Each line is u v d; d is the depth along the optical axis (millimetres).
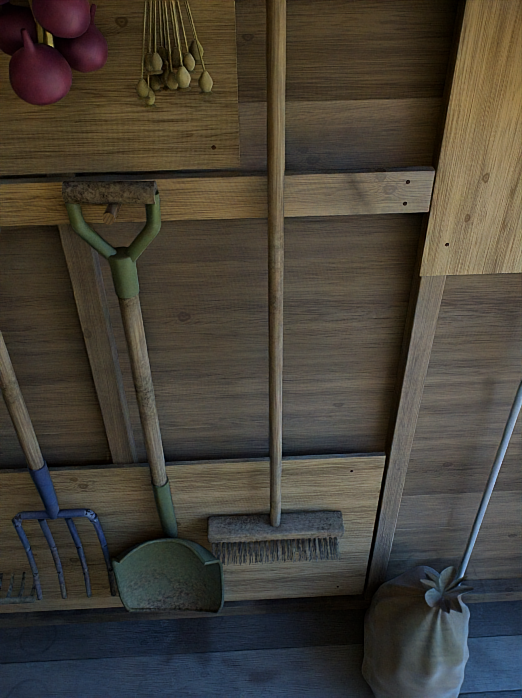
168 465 1396
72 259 1076
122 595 1543
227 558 1627
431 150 1035
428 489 1584
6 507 1456
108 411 1300
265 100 972
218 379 1322
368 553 1645
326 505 1511
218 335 1250
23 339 1232
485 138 968
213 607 1579
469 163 992
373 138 1018
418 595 1531
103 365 1224
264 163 1035
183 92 903
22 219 1004
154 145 949
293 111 985
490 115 946
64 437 1405
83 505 1465
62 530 1520
